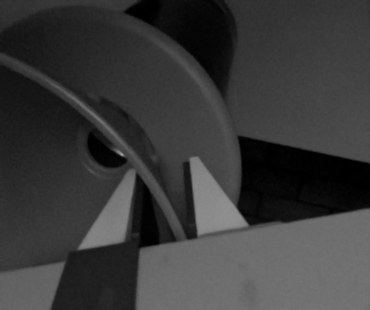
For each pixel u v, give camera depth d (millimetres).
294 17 295
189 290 58
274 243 64
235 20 305
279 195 1526
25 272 68
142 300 58
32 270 68
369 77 304
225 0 300
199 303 56
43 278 66
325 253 60
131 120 263
